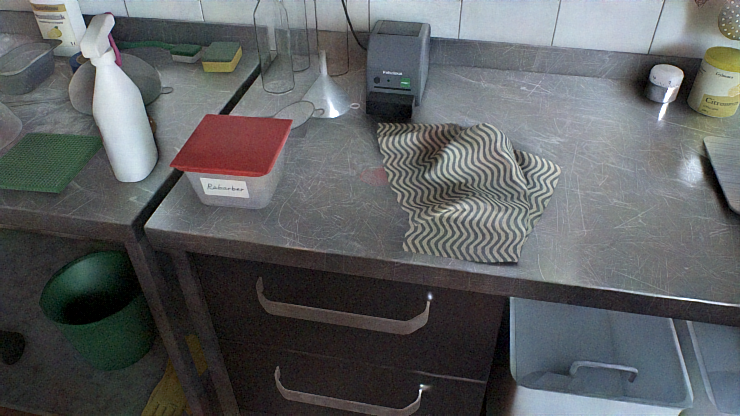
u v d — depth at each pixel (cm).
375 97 107.4
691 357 103.4
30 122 107.4
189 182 91.9
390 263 78.0
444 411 103.5
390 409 97.8
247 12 127.8
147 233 84.3
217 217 85.0
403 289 84.5
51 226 87.9
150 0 130.6
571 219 84.0
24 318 163.4
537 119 106.5
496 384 127.5
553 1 113.2
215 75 121.9
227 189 83.2
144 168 91.7
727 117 107.0
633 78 118.2
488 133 90.4
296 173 93.6
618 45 116.1
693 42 112.6
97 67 81.9
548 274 75.3
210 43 133.0
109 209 86.6
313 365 102.2
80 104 112.7
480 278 76.5
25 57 122.7
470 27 120.0
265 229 82.8
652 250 78.7
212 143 84.6
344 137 102.0
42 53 123.8
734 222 83.2
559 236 81.1
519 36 119.1
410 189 89.8
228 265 89.0
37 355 153.2
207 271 91.0
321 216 85.0
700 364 98.6
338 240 80.8
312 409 112.4
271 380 108.5
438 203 86.0
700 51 113.5
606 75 119.0
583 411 98.1
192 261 91.4
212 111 109.8
